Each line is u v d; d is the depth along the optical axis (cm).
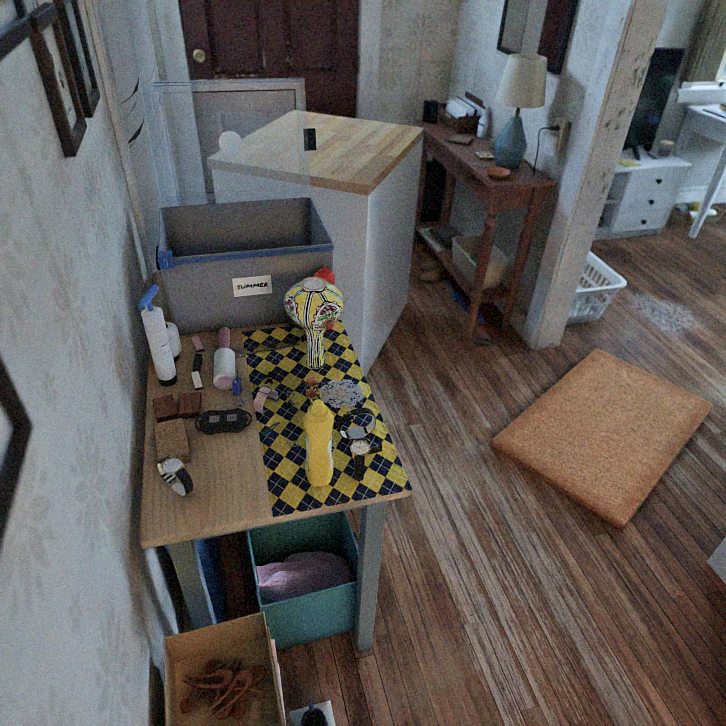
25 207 70.4
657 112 349.9
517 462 217.0
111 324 112.4
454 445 224.6
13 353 59.9
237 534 188.9
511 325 293.7
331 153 217.4
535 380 258.7
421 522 195.3
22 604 53.5
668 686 155.5
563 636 165.5
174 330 135.0
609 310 308.7
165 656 104.3
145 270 174.7
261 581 150.5
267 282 145.8
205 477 111.9
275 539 168.4
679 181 362.3
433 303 307.9
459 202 338.9
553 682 155.3
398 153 220.2
